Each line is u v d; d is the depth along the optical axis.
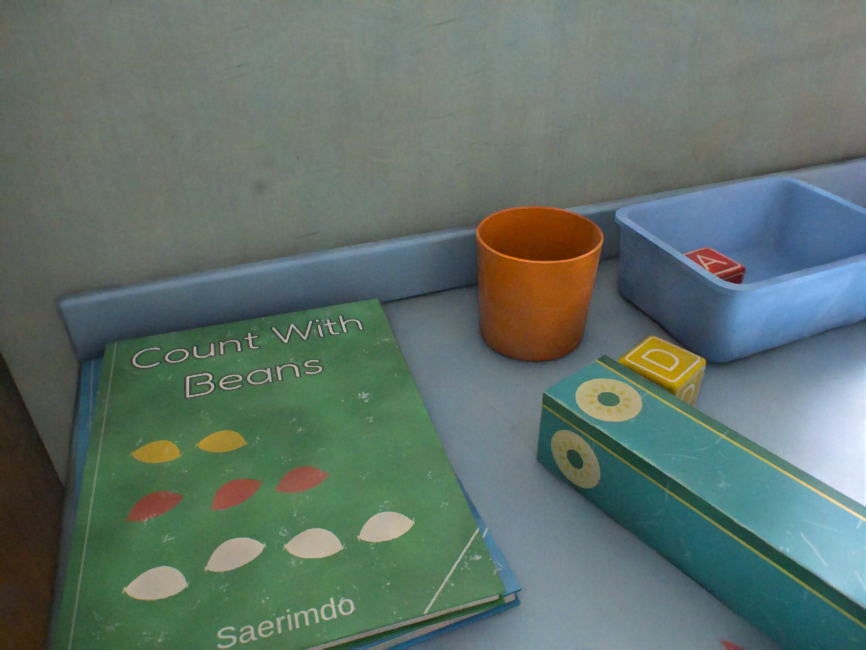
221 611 0.257
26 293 0.401
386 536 0.284
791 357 0.416
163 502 0.301
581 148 0.479
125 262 0.412
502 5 0.407
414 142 0.434
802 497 0.266
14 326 0.409
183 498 0.303
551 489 0.331
